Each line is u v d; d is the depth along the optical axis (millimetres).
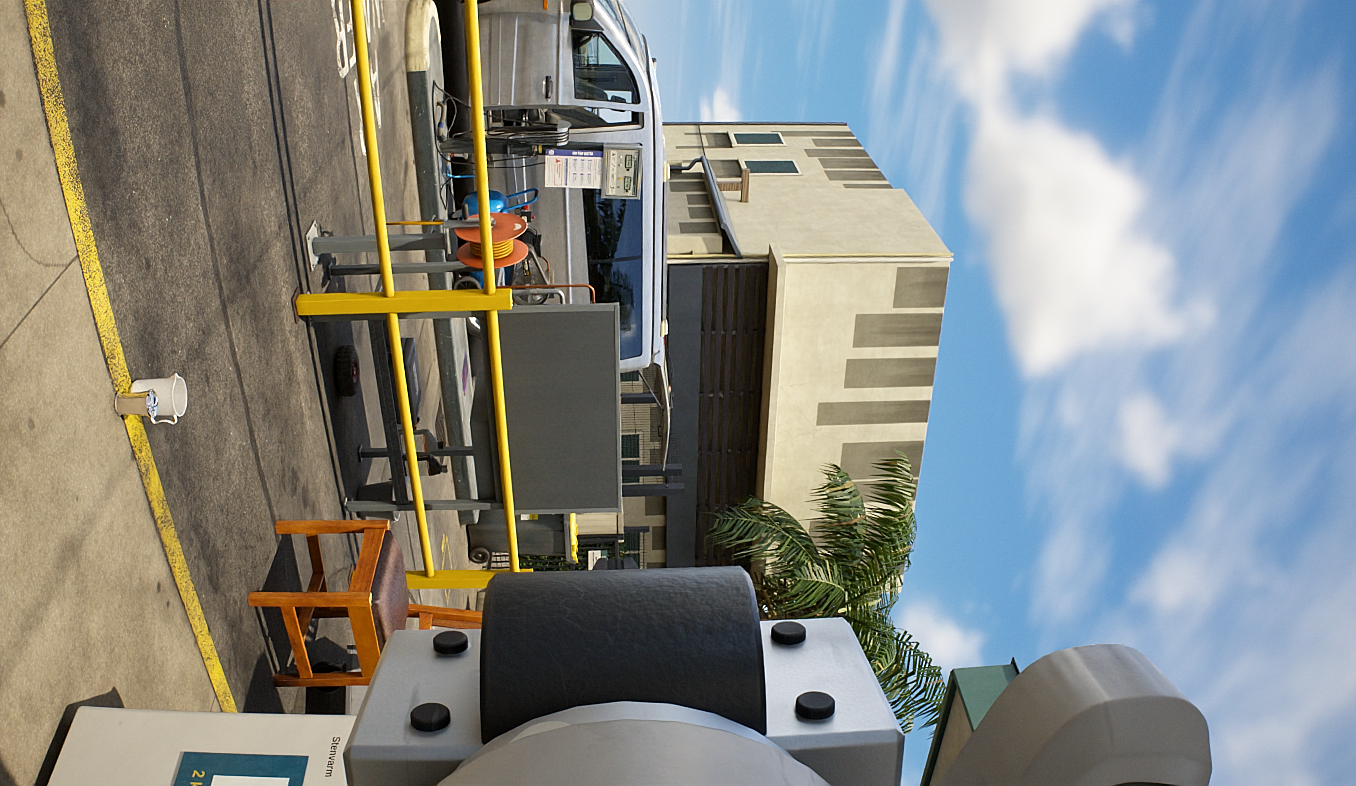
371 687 169
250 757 2274
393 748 151
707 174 20220
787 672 173
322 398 5036
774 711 161
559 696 153
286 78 4421
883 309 19166
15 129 2200
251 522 3921
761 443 19855
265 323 4165
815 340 19394
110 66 2699
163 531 3068
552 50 8197
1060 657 133
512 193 9217
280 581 4252
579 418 5151
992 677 3194
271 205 4245
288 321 4489
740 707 154
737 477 20756
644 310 10043
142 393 2773
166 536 3089
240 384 3847
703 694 154
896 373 19832
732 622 159
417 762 150
